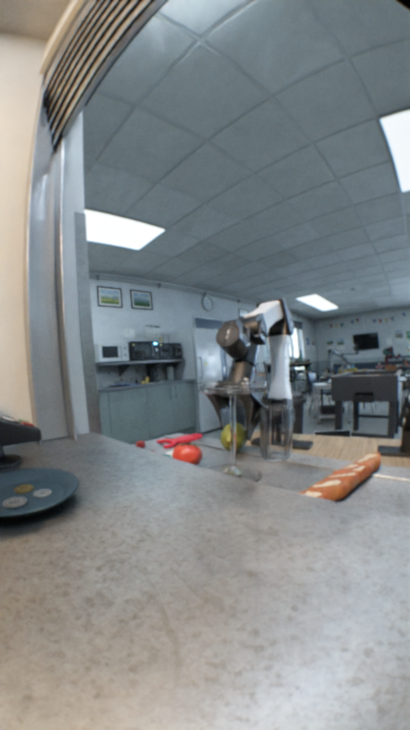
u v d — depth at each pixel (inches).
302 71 21.46
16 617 4.21
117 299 158.66
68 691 2.49
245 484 10.43
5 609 4.41
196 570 5.72
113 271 152.50
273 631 3.28
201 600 4.63
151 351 152.03
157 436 149.26
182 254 133.57
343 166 49.39
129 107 40.66
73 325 24.62
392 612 2.33
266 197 77.14
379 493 9.58
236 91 33.02
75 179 24.18
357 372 114.42
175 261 143.05
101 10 7.38
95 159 59.66
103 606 4.73
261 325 21.33
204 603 4.52
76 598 5.00
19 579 5.57
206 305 200.56
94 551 6.97
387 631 2.00
